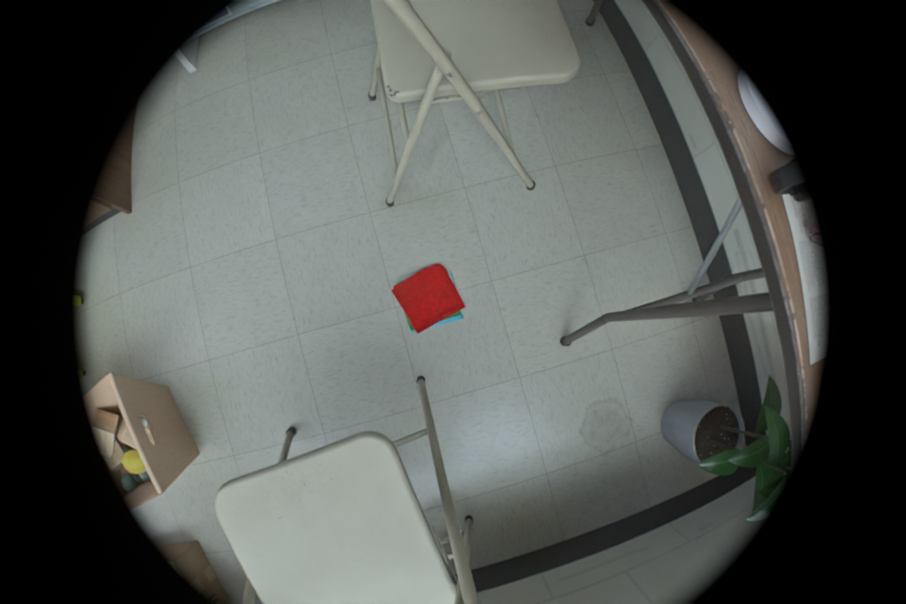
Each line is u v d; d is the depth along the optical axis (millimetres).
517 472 963
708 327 1013
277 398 952
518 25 581
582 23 1073
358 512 514
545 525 954
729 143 253
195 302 961
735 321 952
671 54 866
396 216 1000
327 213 993
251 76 1016
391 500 518
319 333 969
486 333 986
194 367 948
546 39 581
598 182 1030
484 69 572
